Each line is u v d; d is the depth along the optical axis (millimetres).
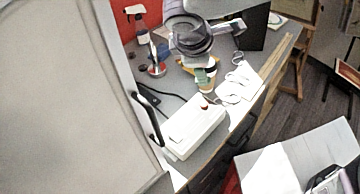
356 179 228
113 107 224
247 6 180
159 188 414
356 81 1107
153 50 596
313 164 474
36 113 144
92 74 179
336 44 1354
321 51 1556
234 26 303
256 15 591
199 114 488
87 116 198
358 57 1186
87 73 174
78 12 136
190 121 477
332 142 503
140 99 219
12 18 90
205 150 468
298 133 1273
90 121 204
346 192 224
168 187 414
